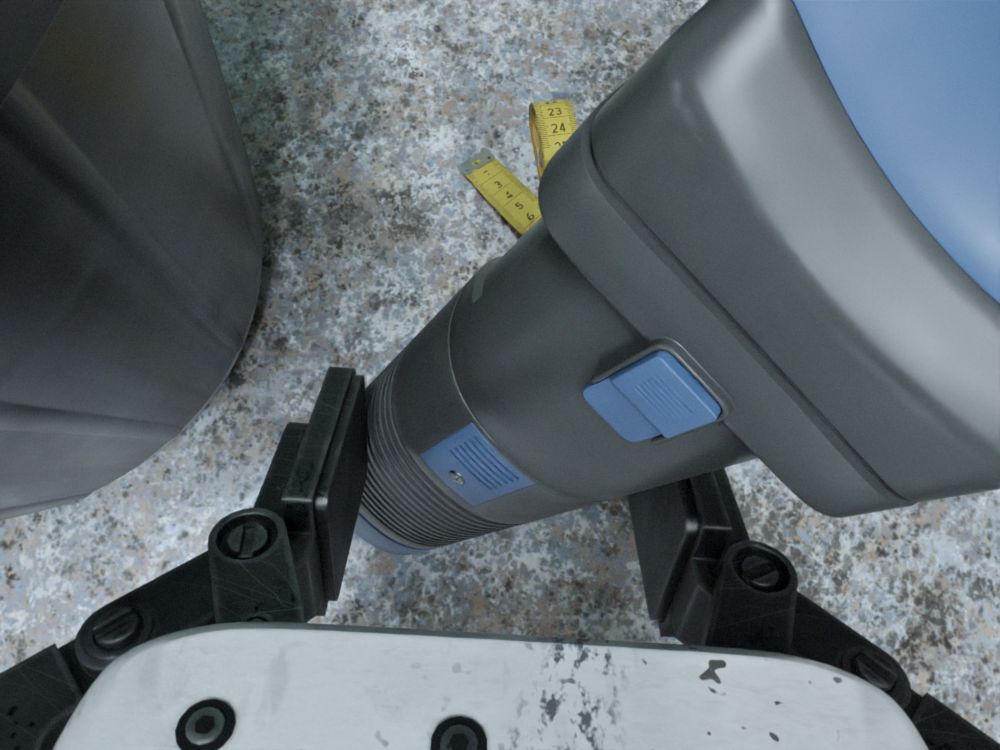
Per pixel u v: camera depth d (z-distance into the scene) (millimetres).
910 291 59
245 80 368
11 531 315
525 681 77
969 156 55
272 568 104
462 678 77
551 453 109
